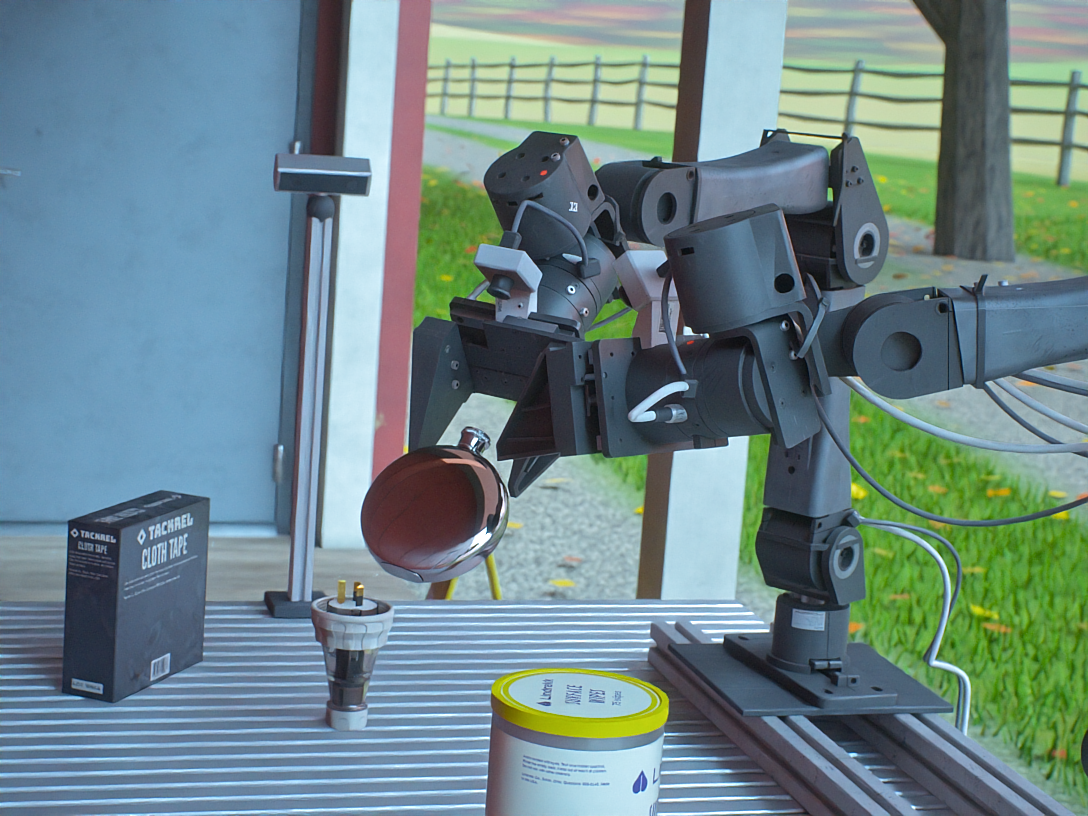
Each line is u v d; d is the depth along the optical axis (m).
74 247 5.926
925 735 1.840
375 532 1.517
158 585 1.942
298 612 2.192
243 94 5.972
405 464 1.541
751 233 1.331
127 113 5.898
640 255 1.415
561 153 1.583
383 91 5.909
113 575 1.880
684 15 3.468
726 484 3.510
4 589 5.478
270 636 2.127
